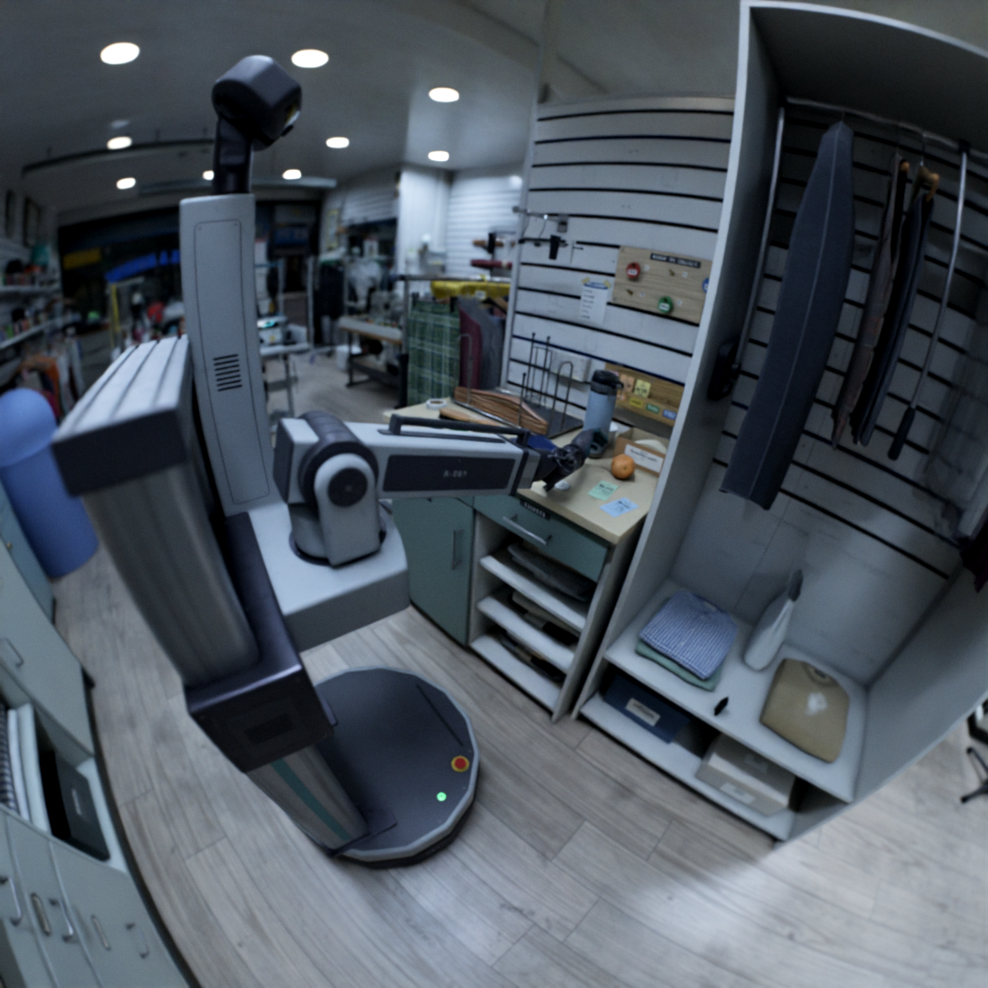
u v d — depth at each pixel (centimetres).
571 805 111.1
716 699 103.3
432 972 61.6
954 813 78.6
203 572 30.4
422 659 156.9
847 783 74.8
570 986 60.1
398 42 132.6
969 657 54.3
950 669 60.2
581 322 138.2
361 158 378.0
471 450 66.7
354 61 148.6
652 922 76.1
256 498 62.5
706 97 76.7
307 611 49.3
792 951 57.8
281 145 288.6
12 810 27.1
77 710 78.4
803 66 42.5
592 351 139.8
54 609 126.4
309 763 50.8
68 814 45.9
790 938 62.0
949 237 51.5
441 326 165.3
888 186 47.6
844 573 102.8
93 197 250.5
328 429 51.0
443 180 456.8
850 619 104.3
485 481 72.0
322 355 580.1
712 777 106.4
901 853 74.5
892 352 52.5
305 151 323.0
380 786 90.0
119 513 23.2
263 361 287.3
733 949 63.9
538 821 105.8
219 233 39.7
